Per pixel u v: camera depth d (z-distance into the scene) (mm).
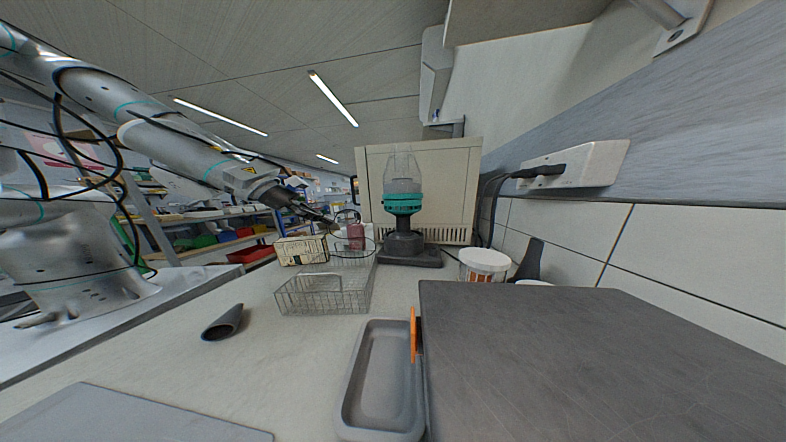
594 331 87
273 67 1417
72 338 299
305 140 3280
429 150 378
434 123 724
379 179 420
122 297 386
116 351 163
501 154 410
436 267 329
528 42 313
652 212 143
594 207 190
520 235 323
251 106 2012
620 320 94
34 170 288
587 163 176
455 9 181
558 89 247
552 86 258
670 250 133
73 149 294
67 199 329
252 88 1681
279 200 320
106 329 319
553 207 246
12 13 965
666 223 135
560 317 98
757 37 103
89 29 1066
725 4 114
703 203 117
